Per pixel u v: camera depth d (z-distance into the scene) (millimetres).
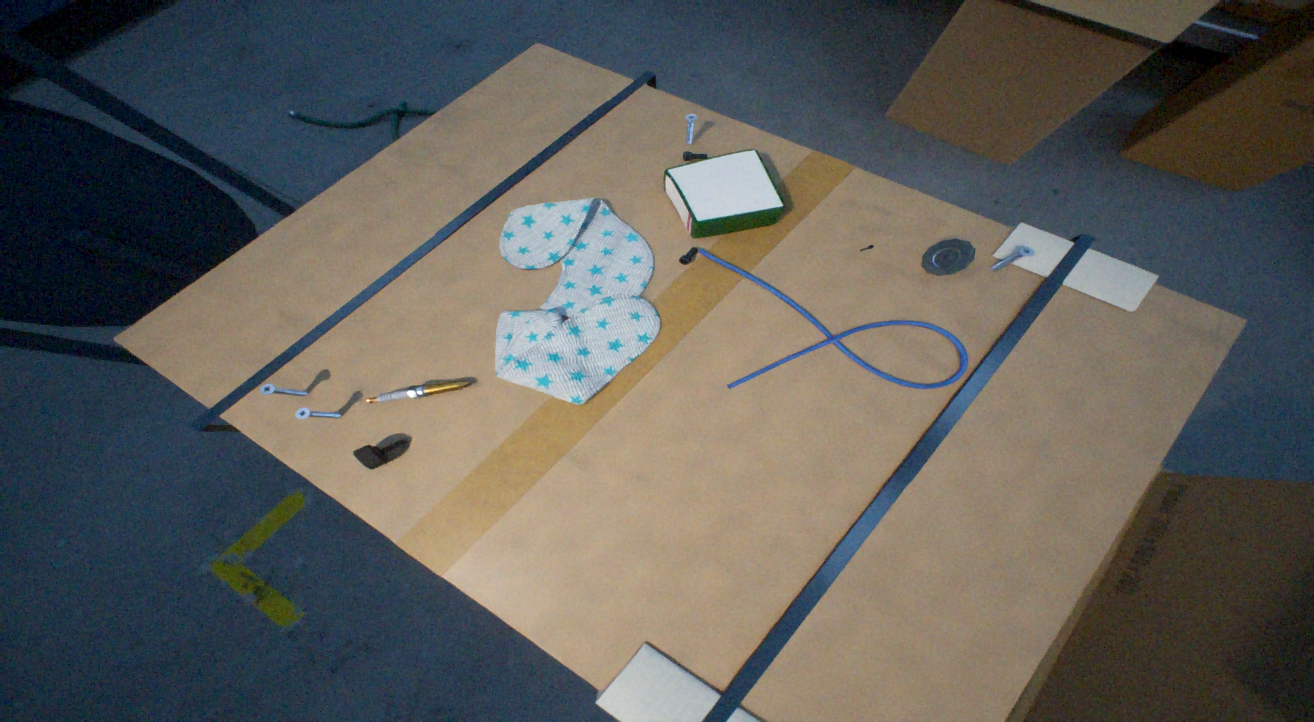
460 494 279
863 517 261
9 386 898
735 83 1110
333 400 303
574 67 403
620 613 253
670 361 304
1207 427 788
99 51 1236
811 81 1103
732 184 321
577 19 1211
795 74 1113
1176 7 620
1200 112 851
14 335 483
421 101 1127
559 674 696
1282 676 401
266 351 317
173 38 1243
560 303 318
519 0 1246
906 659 241
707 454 282
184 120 1134
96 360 911
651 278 326
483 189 360
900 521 265
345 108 1128
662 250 334
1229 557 496
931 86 933
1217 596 479
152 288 584
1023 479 270
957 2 1180
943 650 242
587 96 390
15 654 733
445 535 271
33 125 418
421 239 345
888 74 1102
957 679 237
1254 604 451
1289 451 770
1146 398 284
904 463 270
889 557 258
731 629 249
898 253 326
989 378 286
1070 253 315
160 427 857
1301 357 825
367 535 777
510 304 323
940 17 1164
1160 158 958
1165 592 521
